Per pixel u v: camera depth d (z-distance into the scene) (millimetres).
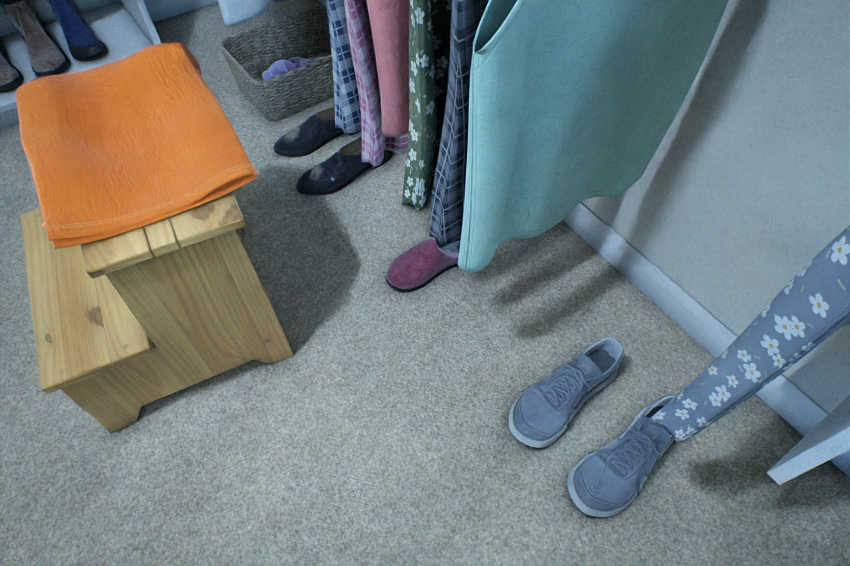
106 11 1784
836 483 1030
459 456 1054
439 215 822
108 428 1058
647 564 950
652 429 985
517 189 763
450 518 990
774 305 417
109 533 973
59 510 994
